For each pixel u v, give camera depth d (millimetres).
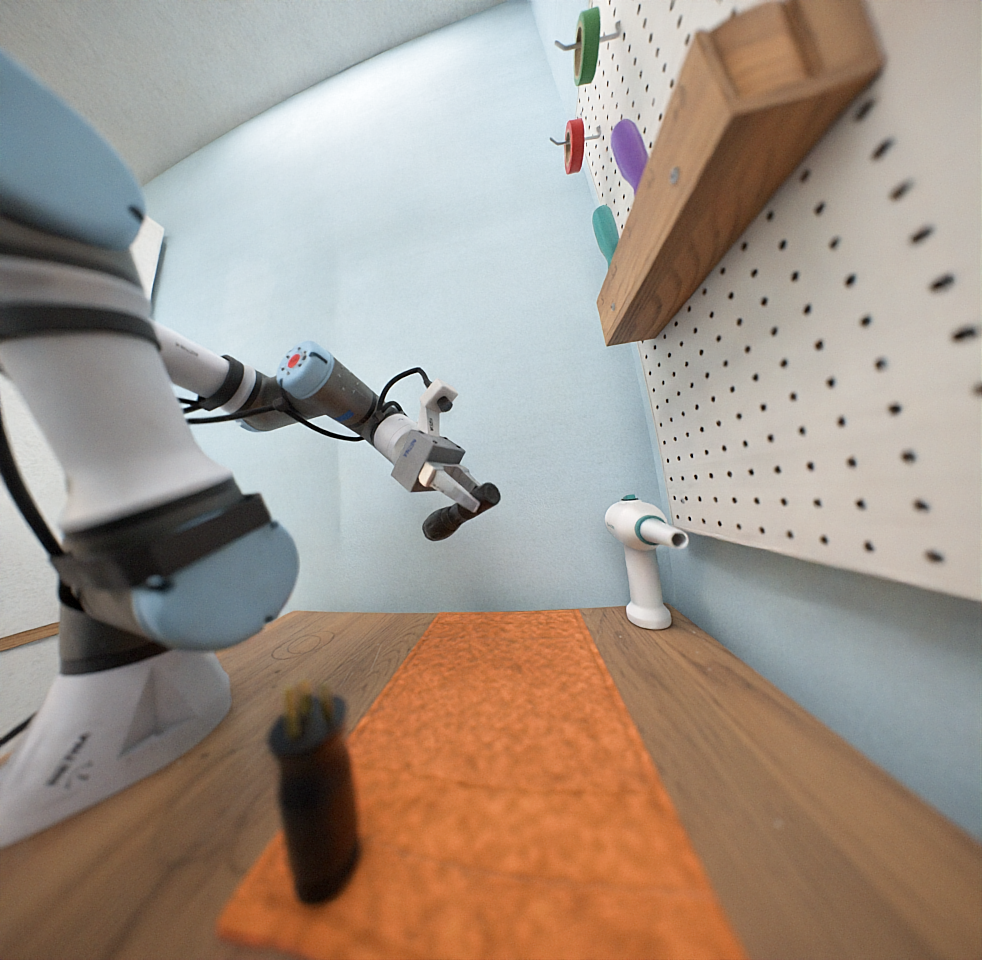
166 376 150
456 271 514
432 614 411
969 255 81
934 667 110
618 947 76
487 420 468
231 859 109
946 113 83
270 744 99
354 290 560
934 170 86
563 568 418
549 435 444
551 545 425
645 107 238
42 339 100
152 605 113
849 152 104
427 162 564
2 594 416
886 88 93
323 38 615
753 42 105
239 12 559
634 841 104
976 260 80
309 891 90
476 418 473
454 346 497
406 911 89
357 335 545
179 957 85
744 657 244
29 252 94
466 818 125
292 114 703
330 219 603
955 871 88
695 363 252
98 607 137
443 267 521
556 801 129
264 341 600
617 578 400
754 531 203
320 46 628
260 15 566
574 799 128
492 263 500
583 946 77
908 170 90
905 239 93
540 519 433
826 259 123
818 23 100
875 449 115
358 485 507
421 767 158
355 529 498
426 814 128
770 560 211
